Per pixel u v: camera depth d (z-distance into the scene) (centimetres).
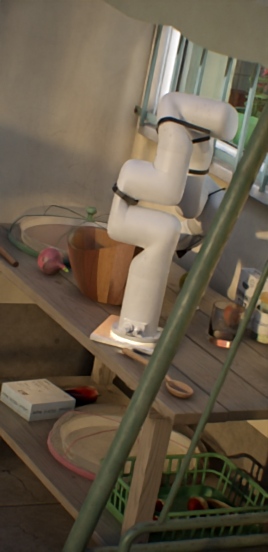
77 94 438.0
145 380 288.8
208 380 336.4
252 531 365.8
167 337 287.1
